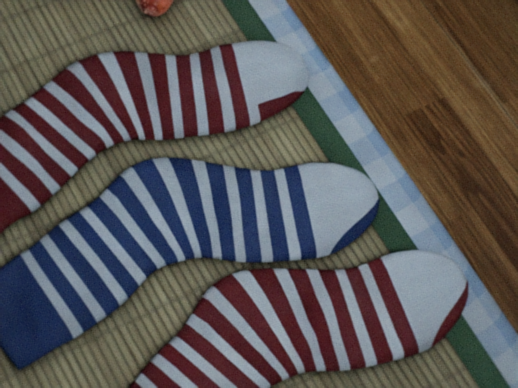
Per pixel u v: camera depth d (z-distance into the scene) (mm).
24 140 822
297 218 821
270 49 893
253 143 858
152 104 852
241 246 806
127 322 777
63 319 764
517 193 1460
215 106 859
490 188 1459
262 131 864
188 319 778
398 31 1568
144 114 850
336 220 823
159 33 899
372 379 775
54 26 892
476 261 1405
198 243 802
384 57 1544
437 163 1469
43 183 811
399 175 864
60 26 892
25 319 759
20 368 747
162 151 846
